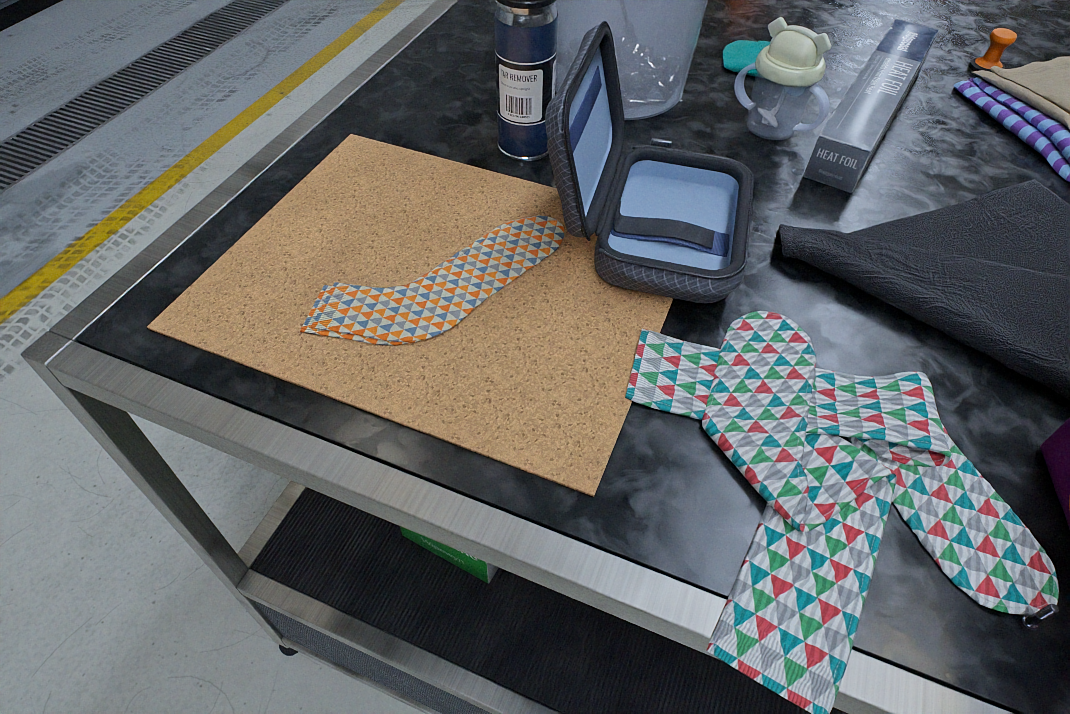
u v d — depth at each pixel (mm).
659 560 473
